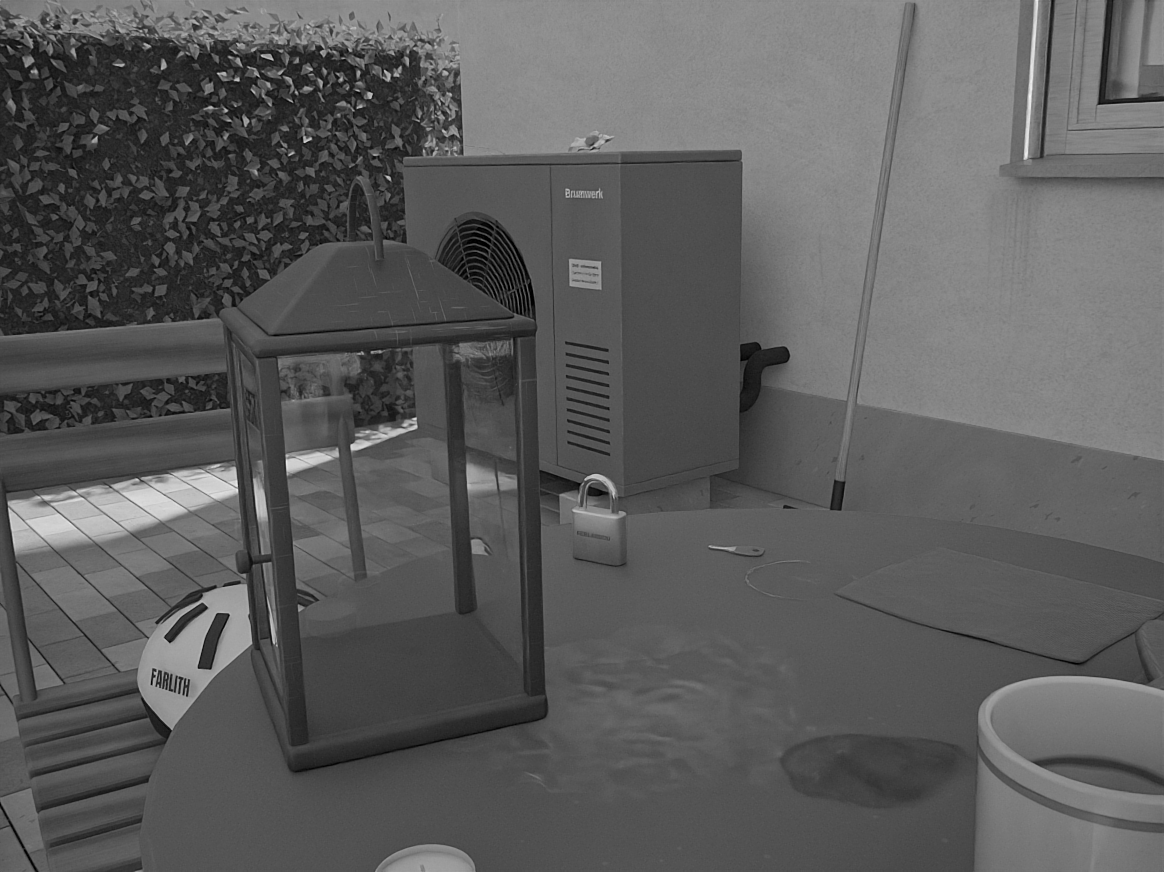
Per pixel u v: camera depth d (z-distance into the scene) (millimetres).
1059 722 403
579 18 3818
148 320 3977
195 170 3987
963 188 2794
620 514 793
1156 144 2555
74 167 3746
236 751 556
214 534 3167
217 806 508
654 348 2919
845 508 3234
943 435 2938
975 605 714
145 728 1110
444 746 556
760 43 3224
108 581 2825
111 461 1233
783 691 606
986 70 2697
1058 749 405
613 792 513
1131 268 2503
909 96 2872
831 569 783
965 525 869
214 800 513
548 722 578
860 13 2947
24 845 1733
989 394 2828
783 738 557
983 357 2825
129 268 3908
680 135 3532
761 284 3366
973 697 595
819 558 804
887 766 529
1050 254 2645
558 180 2944
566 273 2980
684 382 3005
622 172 2757
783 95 3188
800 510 913
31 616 2614
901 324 3000
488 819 494
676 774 527
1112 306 2549
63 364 1203
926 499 3011
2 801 1851
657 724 574
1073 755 405
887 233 2989
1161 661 541
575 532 808
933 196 2863
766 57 3215
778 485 3425
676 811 497
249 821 496
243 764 543
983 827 370
